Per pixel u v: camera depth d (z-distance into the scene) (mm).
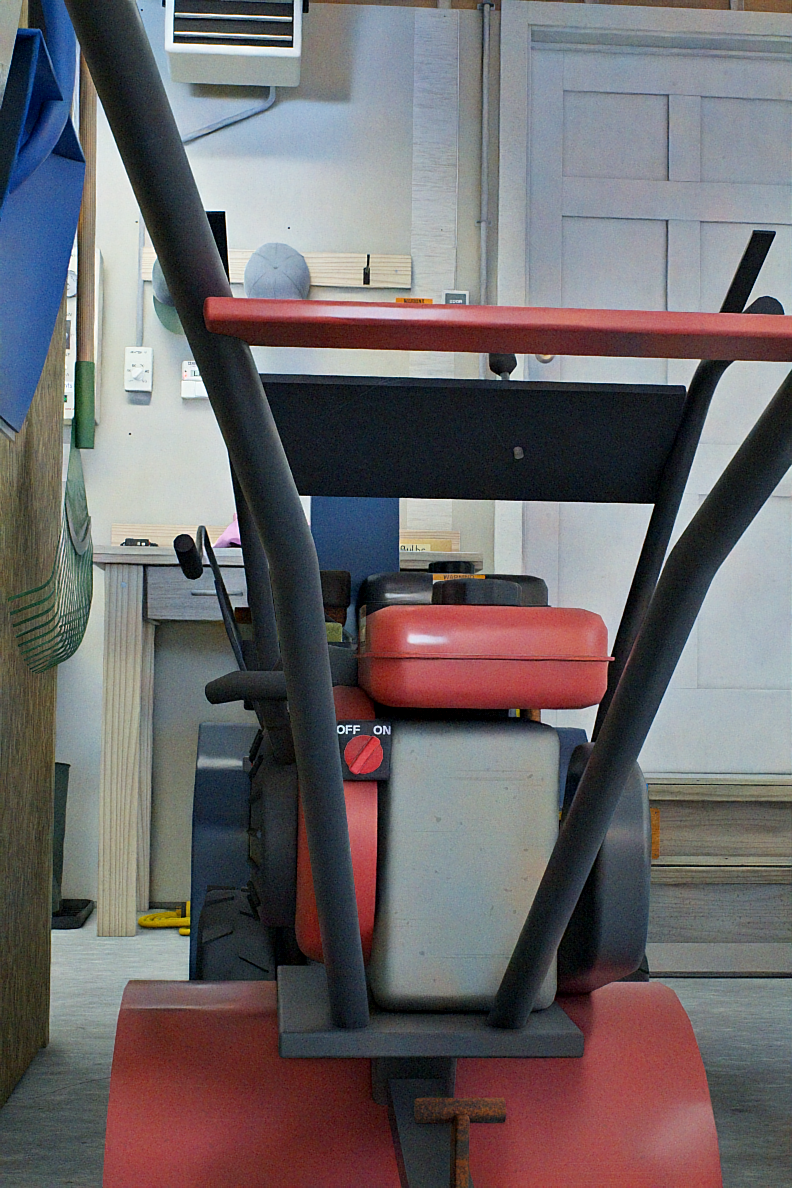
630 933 1219
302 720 945
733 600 4928
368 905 1201
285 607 885
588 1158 1267
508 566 4741
